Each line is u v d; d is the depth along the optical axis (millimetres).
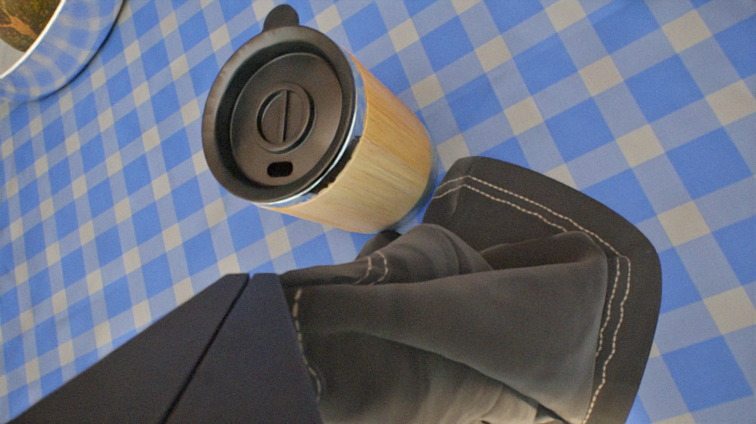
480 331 161
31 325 445
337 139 214
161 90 422
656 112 262
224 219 372
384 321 142
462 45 314
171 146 407
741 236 238
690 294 243
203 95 401
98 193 435
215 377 78
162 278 388
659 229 253
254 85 250
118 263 411
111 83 451
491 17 308
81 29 437
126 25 455
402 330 145
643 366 245
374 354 156
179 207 393
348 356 148
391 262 175
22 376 439
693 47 259
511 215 283
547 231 274
